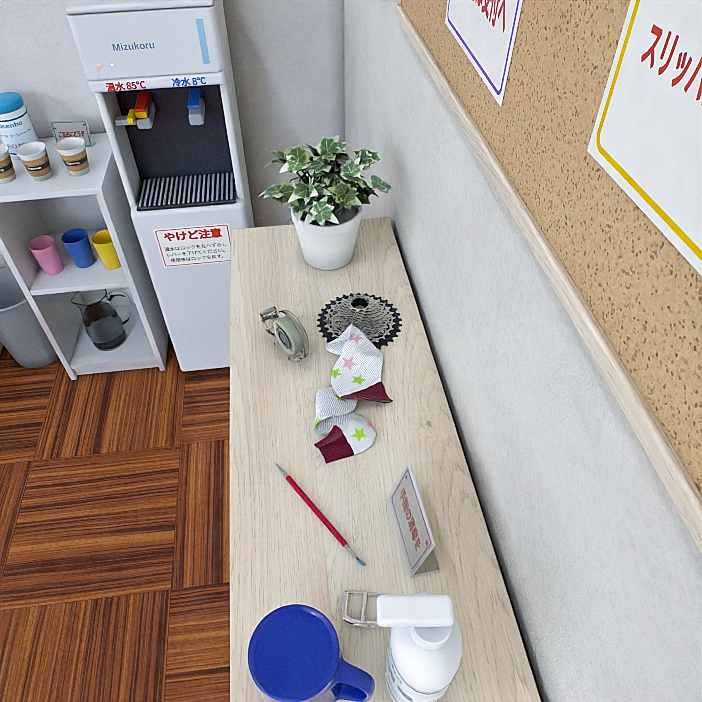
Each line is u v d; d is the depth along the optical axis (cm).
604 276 37.0
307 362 86.4
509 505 62.8
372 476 73.3
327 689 49.2
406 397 81.9
